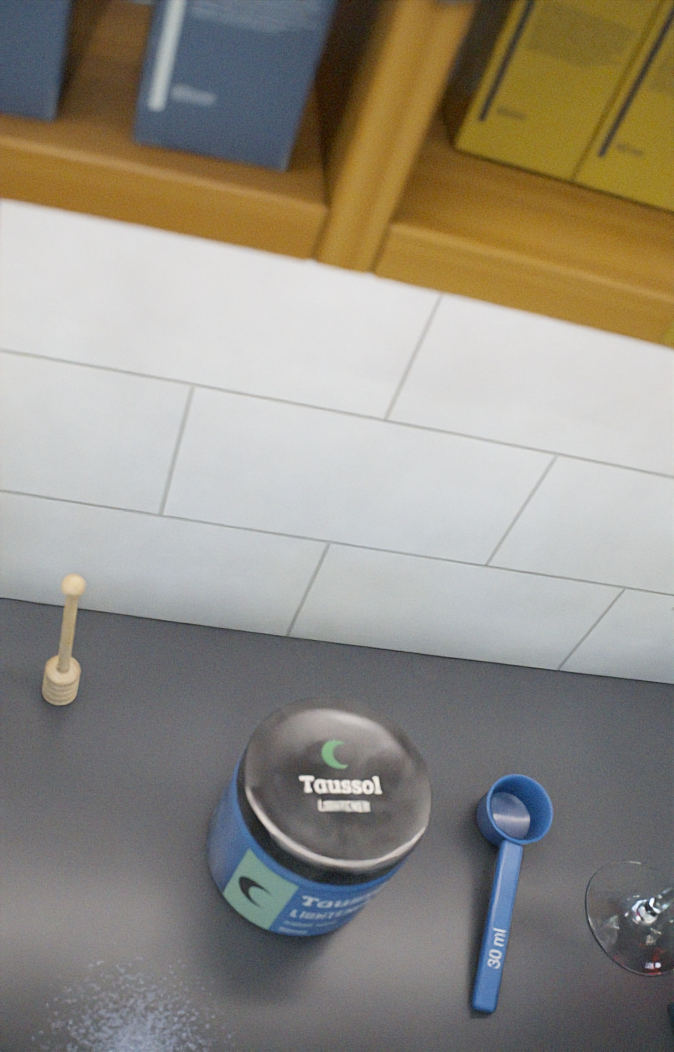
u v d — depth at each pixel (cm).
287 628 63.4
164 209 26.6
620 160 32.4
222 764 56.5
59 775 53.1
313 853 44.2
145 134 26.1
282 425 50.0
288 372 47.4
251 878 47.2
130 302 43.9
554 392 49.1
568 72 30.0
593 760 64.4
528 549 58.5
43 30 23.9
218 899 50.9
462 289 29.0
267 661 62.5
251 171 27.1
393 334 46.0
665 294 29.5
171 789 54.5
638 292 29.3
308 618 62.7
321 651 64.2
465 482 53.8
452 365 47.5
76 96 27.4
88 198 26.2
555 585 61.3
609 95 30.6
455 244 27.9
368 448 51.5
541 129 31.5
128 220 26.7
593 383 48.8
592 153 32.2
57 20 23.7
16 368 46.4
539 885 56.9
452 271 28.5
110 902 49.2
